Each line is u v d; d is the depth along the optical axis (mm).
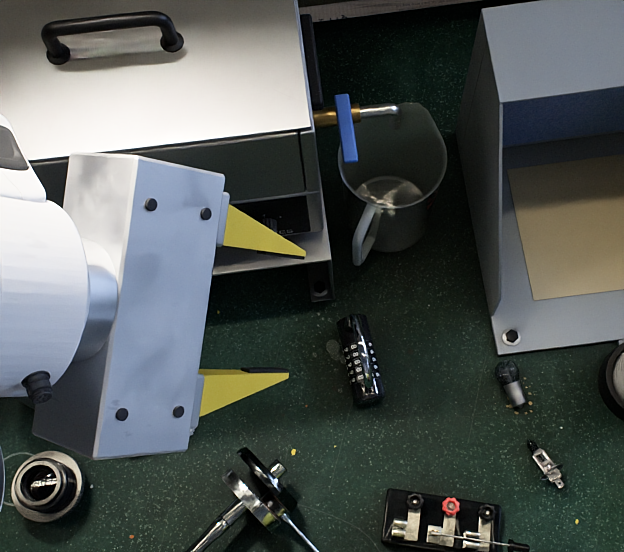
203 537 826
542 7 790
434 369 914
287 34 667
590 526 865
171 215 438
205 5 676
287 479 882
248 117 646
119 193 425
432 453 888
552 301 928
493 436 892
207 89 654
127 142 642
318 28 1041
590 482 877
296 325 931
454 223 963
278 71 658
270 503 839
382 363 917
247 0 677
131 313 427
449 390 907
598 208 958
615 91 891
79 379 435
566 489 876
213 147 649
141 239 427
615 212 957
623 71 769
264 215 768
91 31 636
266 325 931
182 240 445
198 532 869
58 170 652
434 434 894
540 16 787
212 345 926
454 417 898
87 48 666
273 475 813
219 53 663
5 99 654
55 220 394
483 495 875
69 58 663
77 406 434
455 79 1017
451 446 890
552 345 914
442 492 876
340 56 1029
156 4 677
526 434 892
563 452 886
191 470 887
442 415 899
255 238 507
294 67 659
